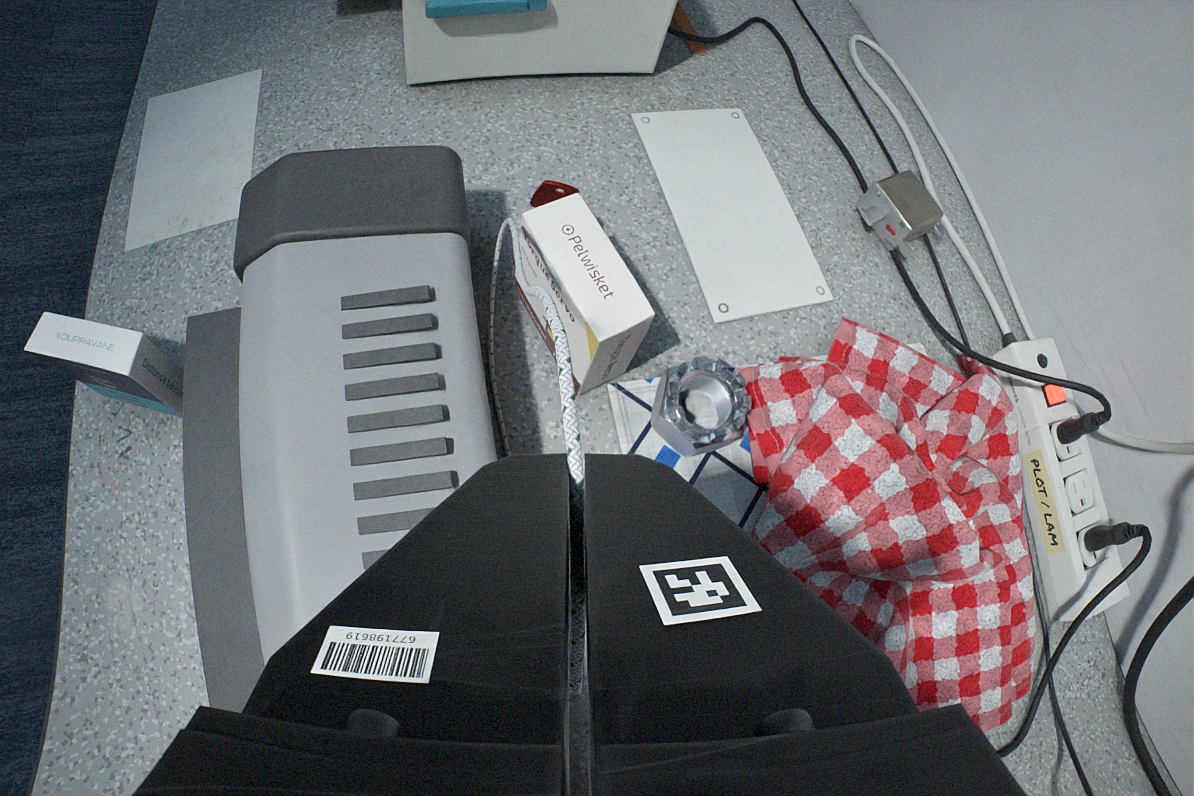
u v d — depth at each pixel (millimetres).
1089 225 354
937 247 440
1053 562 348
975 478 312
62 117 1130
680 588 76
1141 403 331
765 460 338
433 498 241
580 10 363
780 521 296
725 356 370
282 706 52
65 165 1090
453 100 402
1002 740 315
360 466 236
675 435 329
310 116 379
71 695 235
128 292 312
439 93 402
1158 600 326
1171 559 317
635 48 406
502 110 406
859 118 475
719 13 492
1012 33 377
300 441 231
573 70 417
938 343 407
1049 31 347
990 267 448
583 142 407
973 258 446
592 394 347
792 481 305
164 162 346
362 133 380
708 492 338
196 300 321
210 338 278
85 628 246
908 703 55
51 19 1221
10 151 1076
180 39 387
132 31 1255
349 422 240
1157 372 318
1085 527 346
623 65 421
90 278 310
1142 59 297
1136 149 308
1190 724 316
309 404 237
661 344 365
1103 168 333
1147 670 335
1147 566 332
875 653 63
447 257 280
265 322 247
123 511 271
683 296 379
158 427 292
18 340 943
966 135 459
